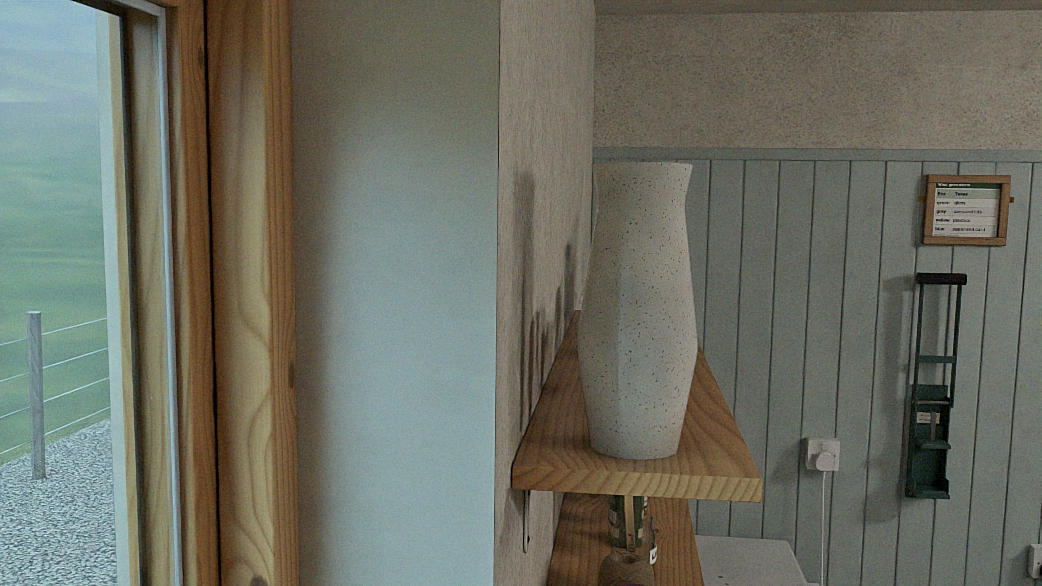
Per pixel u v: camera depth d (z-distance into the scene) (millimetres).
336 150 696
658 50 2538
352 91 689
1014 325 2501
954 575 2599
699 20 2514
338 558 735
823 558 2642
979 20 2422
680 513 1539
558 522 1508
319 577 739
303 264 710
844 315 2556
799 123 2512
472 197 687
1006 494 2557
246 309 666
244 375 672
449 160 686
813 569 2649
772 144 2527
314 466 728
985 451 2549
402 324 705
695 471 801
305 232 707
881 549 2617
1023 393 2518
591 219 2617
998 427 2537
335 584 737
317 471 728
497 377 708
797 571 2386
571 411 1010
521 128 824
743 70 2514
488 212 686
